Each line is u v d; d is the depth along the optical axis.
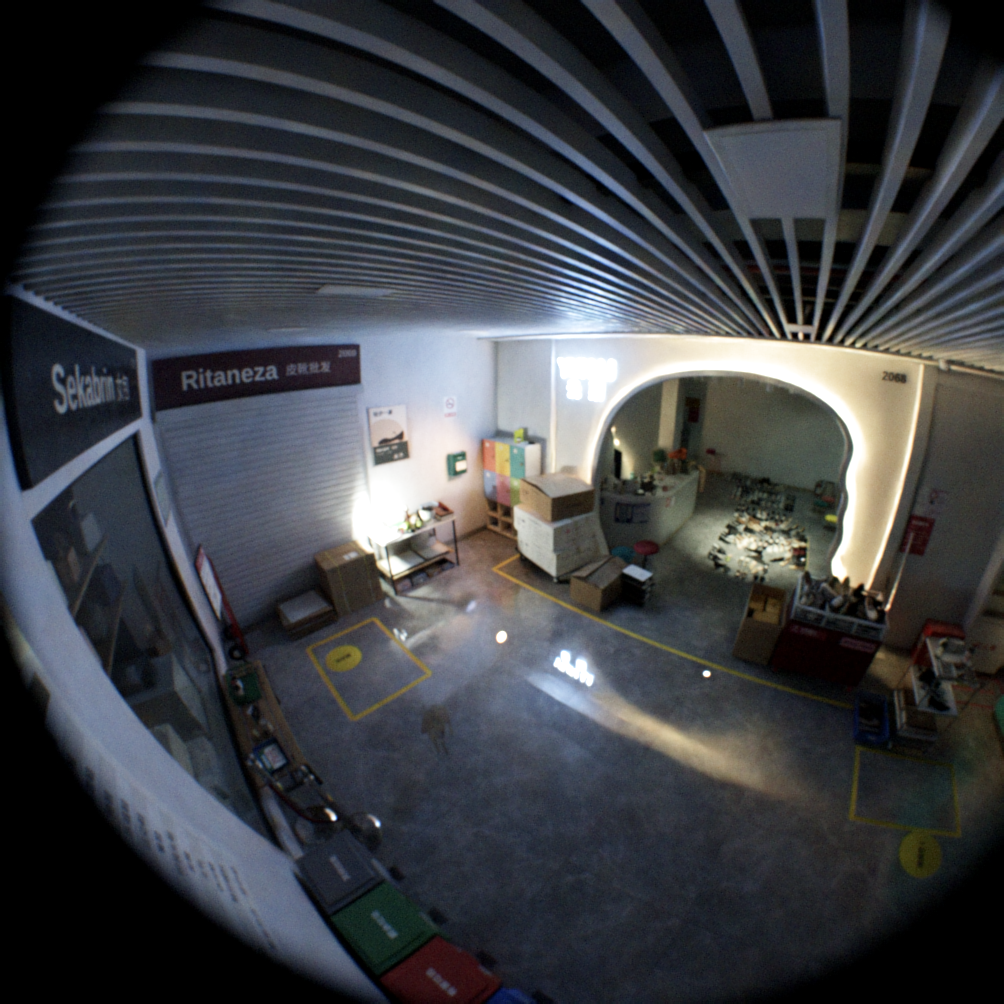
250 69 0.147
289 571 3.213
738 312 1.998
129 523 1.447
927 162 0.288
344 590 3.340
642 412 7.426
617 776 1.925
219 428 2.457
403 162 0.493
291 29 0.347
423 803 1.589
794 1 0.319
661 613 3.825
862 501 2.918
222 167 0.304
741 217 0.630
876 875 0.749
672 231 0.780
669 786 1.812
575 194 0.612
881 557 2.777
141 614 1.474
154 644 1.367
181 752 0.904
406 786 1.689
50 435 0.370
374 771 1.742
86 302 0.473
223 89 0.167
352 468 3.768
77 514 0.936
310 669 2.527
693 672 2.918
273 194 0.451
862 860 0.893
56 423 0.406
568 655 3.187
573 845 1.409
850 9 0.271
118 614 1.051
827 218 0.519
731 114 0.871
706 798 1.678
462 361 4.822
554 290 1.646
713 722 2.335
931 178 0.309
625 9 0.170
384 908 0.643
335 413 3.487
